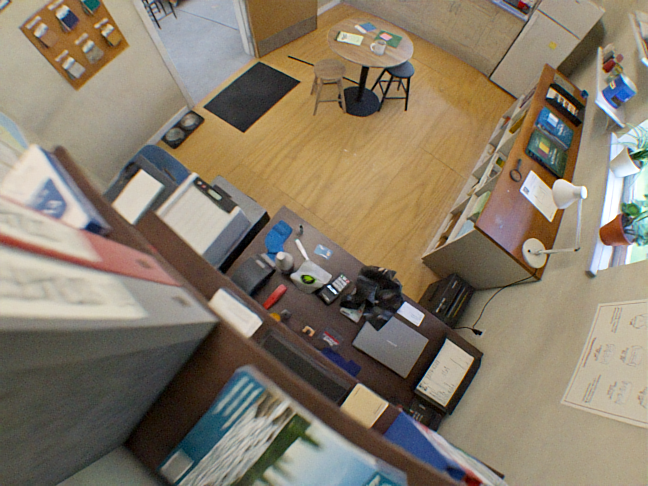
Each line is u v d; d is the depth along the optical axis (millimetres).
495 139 2252
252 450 280
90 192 384
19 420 91
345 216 2208
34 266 116
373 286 1289
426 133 2454
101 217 372
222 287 733
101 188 1755
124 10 1280
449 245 1595
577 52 2021
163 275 326
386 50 1785
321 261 1367
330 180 2290
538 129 1450
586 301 824
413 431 545
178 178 2072
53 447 133
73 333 110
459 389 1197
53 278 125
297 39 2793
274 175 2294
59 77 1220
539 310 1080
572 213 1222
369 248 2143
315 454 281
